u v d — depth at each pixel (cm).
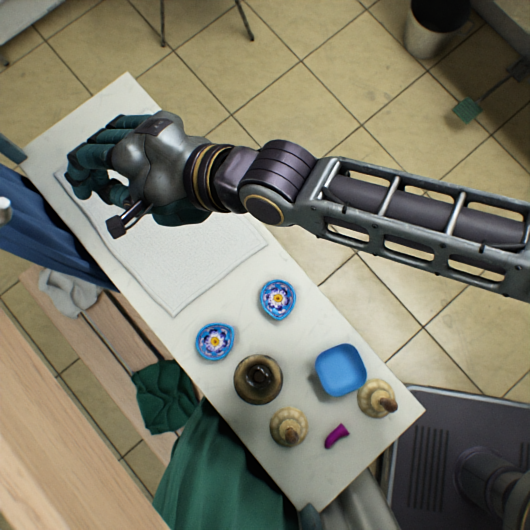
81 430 37.4
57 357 201.3
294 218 53.0
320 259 211.8
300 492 102.4
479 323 208.3
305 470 103.2
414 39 219.4
